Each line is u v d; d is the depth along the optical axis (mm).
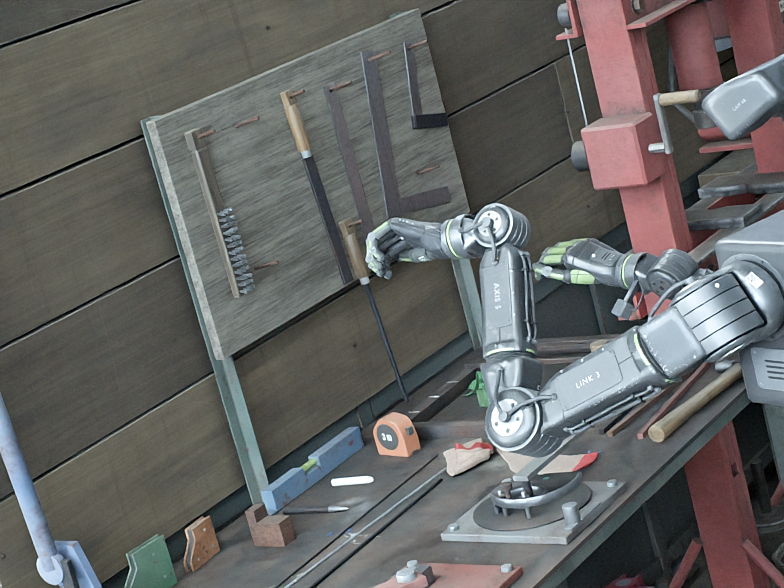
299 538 2998
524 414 2645
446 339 3679
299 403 3314
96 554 2909
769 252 2531
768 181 3952
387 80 3473
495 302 2741
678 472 4450
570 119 4094
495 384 2689
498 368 2697
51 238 2871
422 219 3536
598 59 3575
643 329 2533
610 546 4184
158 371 3038
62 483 2861
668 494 4405
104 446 2934
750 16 4018
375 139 3426
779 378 2596
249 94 3162
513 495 2895
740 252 2570
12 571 2775
